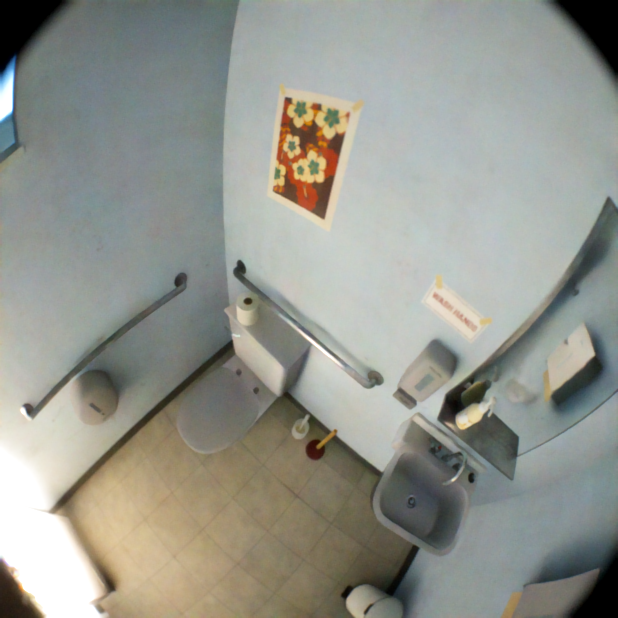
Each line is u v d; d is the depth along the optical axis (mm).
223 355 1820
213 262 1195
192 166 763
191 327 1317
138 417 1230
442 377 606
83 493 828
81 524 671
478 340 567
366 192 585
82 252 540
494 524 673
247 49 490
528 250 367
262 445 1471
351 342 940
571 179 210
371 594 773
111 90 315
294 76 490
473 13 135
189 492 1155
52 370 554
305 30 374
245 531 1093
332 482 1397
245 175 835
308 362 1240
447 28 204
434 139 398
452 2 142
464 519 628
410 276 630
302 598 854
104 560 595
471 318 554
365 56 360
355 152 539
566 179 221
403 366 817
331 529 1191
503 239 404
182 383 1514
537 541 345
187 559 868
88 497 832
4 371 298
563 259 303
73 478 770
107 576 519
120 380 973
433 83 318
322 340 1060
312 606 820
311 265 867
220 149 817
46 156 252
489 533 657
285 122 602
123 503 938
